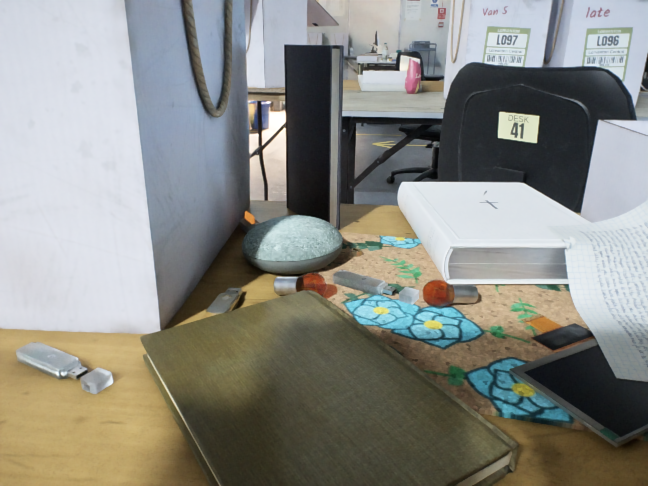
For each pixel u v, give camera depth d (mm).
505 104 1003
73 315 387
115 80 325
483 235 470
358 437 262
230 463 246
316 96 572
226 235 569
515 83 971
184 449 280
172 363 320
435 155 3663
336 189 593
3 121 338
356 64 10705
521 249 455
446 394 296
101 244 365
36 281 379
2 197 357
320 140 581
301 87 599
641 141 522
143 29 335
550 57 1820
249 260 488
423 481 237
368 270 495
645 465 272
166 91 377
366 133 5992
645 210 473
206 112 475
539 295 449
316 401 287
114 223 359
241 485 234
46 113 335
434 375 340
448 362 354
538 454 279
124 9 310
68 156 344
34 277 378
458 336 385
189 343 340
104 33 316
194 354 329
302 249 468
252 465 245
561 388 323
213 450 254
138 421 301
